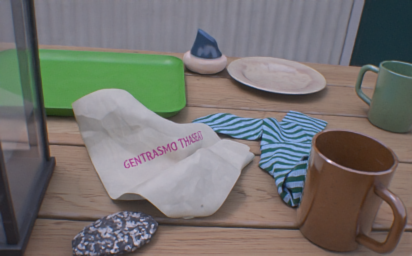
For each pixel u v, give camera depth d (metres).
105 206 0.409
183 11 2.248
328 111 0.673
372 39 2.556
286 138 0.562
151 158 0.478
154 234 0.380
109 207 0.408
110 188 0.432
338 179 0.341
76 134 0.533
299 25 2.316
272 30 2.322
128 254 0.354
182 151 0.479
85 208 0.403
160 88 0.684
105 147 0.476
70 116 0.577
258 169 0.496
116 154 0.477
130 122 0.468
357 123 0.641
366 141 0.394
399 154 0.561
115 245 0.343
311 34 2.353
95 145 0.474
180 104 0.614
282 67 0.821
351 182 0.337
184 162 0.401
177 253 0.361
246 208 0.427
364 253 0.379
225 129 0.567
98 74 0.718
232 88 0.725
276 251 0.373
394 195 0.325
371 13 2.474
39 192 0.400
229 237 0.385
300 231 0.401
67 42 2.304
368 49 2.588
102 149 0.476
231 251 0.369
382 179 0.336
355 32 2.327
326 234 0.371
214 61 0.757
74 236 0.367
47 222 0.380
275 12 2.272
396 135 0.615
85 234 0.349
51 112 0.561
